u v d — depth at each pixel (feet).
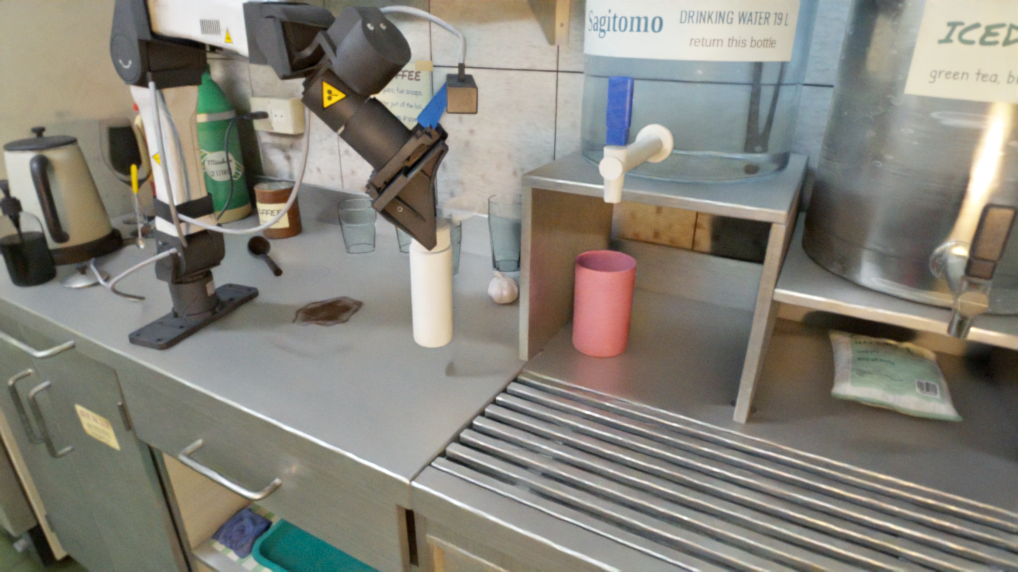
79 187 3.560
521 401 2.308
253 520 3.556
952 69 1.578
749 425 2.163
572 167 2.360
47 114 4.061
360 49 1.762
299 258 3.676
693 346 2.695
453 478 1.909
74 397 3.183
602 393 2.356
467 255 3.732
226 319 2.919
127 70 2.283
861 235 1.893
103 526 3.768
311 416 2.205
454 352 2.640
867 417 2.203
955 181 1.652
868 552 1.635
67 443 3.527
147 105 2.384
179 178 2.522
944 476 1.906
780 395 2.338
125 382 2.767
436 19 1.925
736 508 1.794
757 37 1.871
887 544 1.662
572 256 2.787
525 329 2.511
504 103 3.346
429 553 2.170
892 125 1.740
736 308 3.059
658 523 1.742
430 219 2.114
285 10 1.860
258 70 4.202
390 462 1.977
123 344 2.684
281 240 3.978
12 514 4.362
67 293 3.190
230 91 4.424
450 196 3.765
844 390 2.193
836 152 1.968
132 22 2.164
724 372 2.494
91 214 3.641
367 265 3.574
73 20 4.076
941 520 1.738
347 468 2.037
